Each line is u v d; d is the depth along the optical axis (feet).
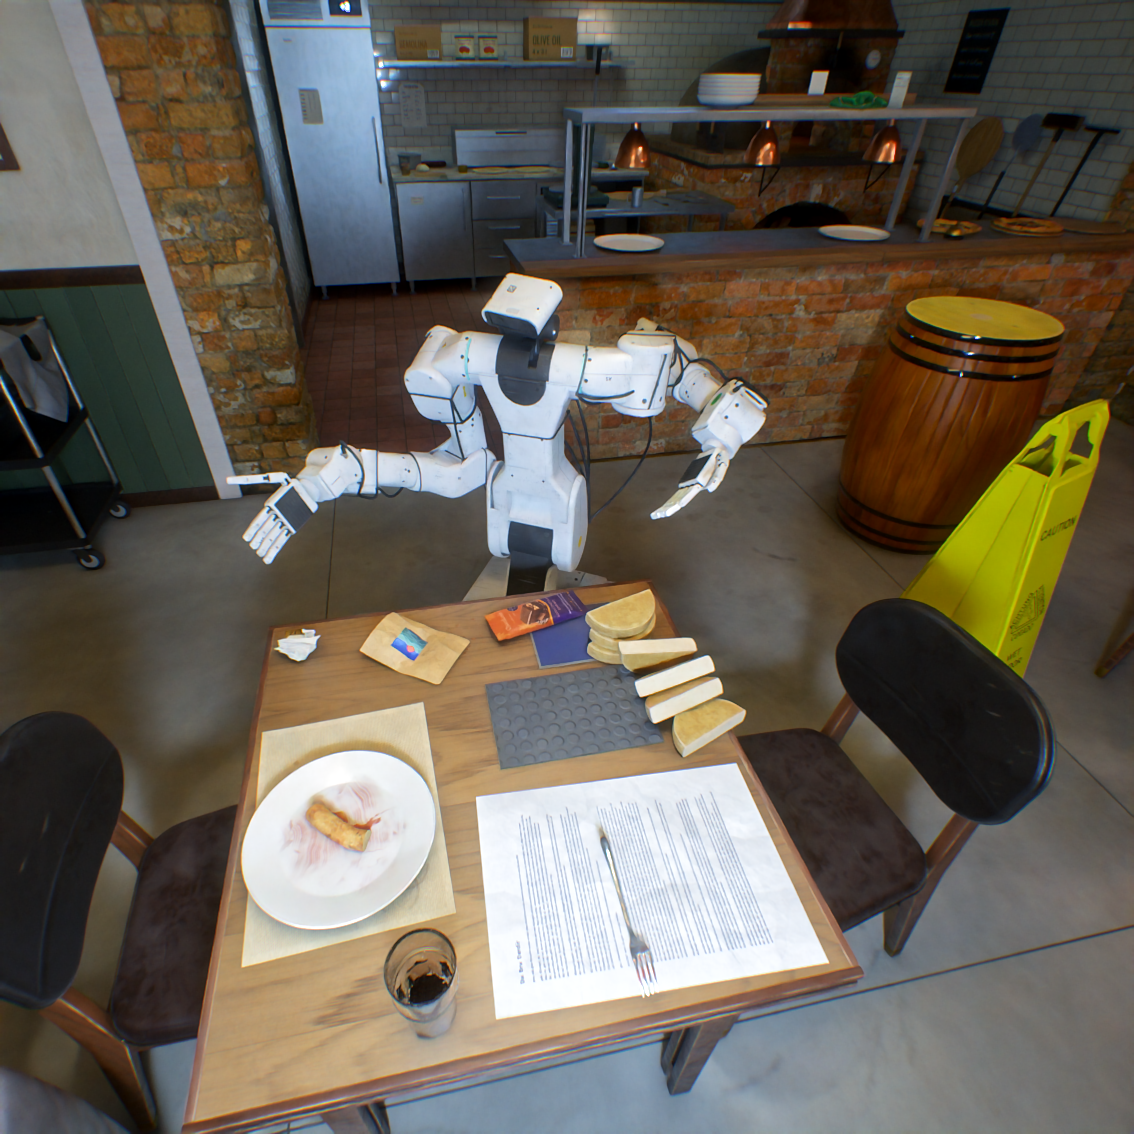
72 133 7.121
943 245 10.010
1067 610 8.083
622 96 18.882
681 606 8.121
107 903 5.242
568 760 3.418
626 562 8.828
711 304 9.819
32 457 7.687
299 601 8.171
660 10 17.841
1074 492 5.624
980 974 4.860
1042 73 13.059
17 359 7.220
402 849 2.995
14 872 2.919
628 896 2.862
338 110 15.645
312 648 3.991
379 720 3.619
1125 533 9.404
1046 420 12.349
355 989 2.572
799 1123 4.174
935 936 5.070
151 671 7.229
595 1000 2.545
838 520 9.635
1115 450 11.405
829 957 2.672
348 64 15.160
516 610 4.205
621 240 10.124
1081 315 11.232
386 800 3.200
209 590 8.334
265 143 13.684
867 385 8.569
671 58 18.557
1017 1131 4.147
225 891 2.873
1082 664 7.361
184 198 7.674
